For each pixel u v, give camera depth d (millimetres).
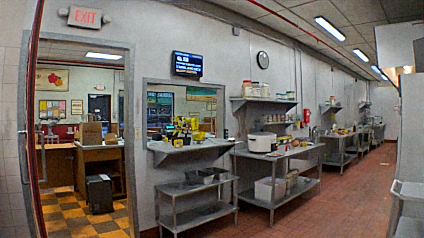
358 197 3299
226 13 3154
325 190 3819
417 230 1241
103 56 7477
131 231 2278
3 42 1443
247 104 3426
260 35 3678
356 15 2996
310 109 4896
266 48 3782
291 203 3365
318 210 3009
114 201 3415
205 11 2895
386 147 7740
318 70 5256
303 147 3326
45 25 1676
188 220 2396
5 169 1458
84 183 3130
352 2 2614
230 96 3169
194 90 11510
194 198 2761
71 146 3426
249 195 3108
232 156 3209
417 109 1512
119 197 3514
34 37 977
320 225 2555
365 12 2846
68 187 3857
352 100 7366
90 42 1955
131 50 2235
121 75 8978
